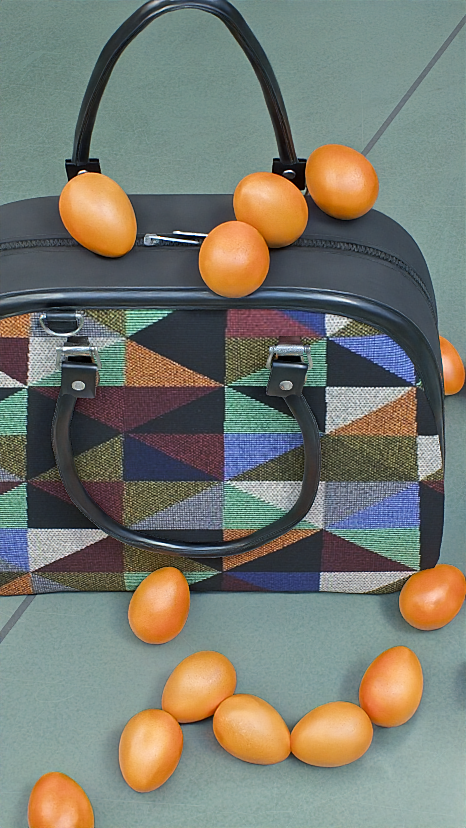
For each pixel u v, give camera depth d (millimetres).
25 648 1194
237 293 976
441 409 1082
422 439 1089
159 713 1111
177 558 1180
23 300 1008
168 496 1134
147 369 1046
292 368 1026
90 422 1084
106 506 1141
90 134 1031
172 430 1088
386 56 1666
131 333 1023
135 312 1013
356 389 1057
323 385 1055
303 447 1098
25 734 1147
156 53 1673
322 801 1109
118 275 1011
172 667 1182
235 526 1154
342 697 1164
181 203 1055
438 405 1074
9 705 1162
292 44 1681
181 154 1566
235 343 1028
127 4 1732
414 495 1131
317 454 1081
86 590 1218
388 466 1109
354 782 1119
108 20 1713
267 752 1107
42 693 1169
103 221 1001
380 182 1535
